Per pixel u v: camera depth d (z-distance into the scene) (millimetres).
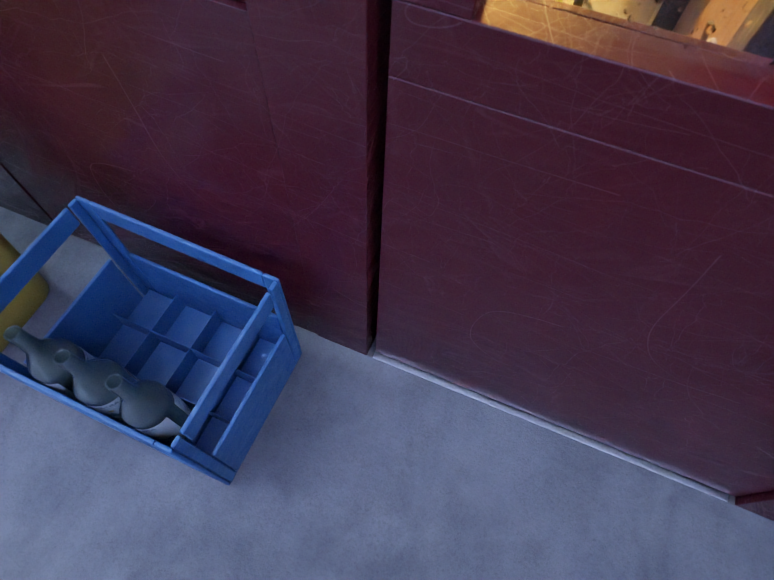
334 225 718
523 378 925
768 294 519
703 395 730
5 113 839
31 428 1024
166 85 609
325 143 577
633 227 516
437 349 969
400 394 1082
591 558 947
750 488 933
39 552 922
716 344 621
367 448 1027
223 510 965
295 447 1024
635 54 390
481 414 1068
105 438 1020
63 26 593
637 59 387
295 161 628
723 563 951
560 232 564
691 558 953
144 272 1067
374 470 1008
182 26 518
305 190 673
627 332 674
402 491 991
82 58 630
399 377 1100
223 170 718
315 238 771
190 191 810
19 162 991
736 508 997
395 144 551
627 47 394
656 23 1001
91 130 772
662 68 383
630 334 675
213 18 493
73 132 800
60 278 1185
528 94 437
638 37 400
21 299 1088
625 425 920
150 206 920
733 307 555
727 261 504
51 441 1013
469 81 449
